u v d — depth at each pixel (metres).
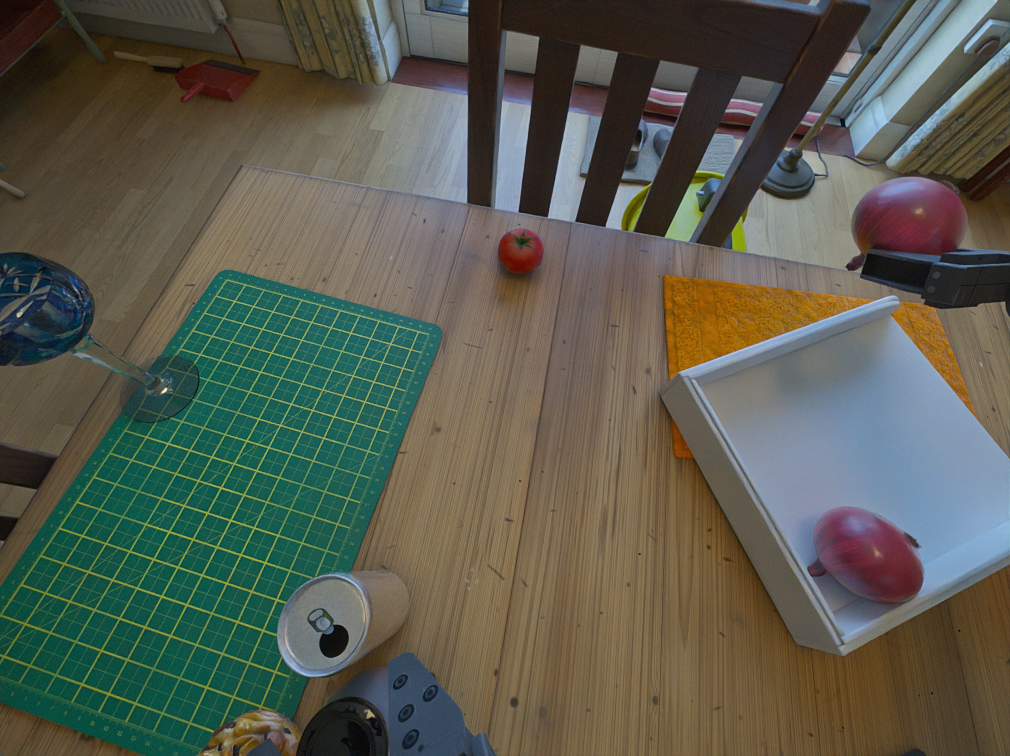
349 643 0.269
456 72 1.941
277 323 0.528
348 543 0.430
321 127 1.767
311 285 0.556
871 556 0.365
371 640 0.280
